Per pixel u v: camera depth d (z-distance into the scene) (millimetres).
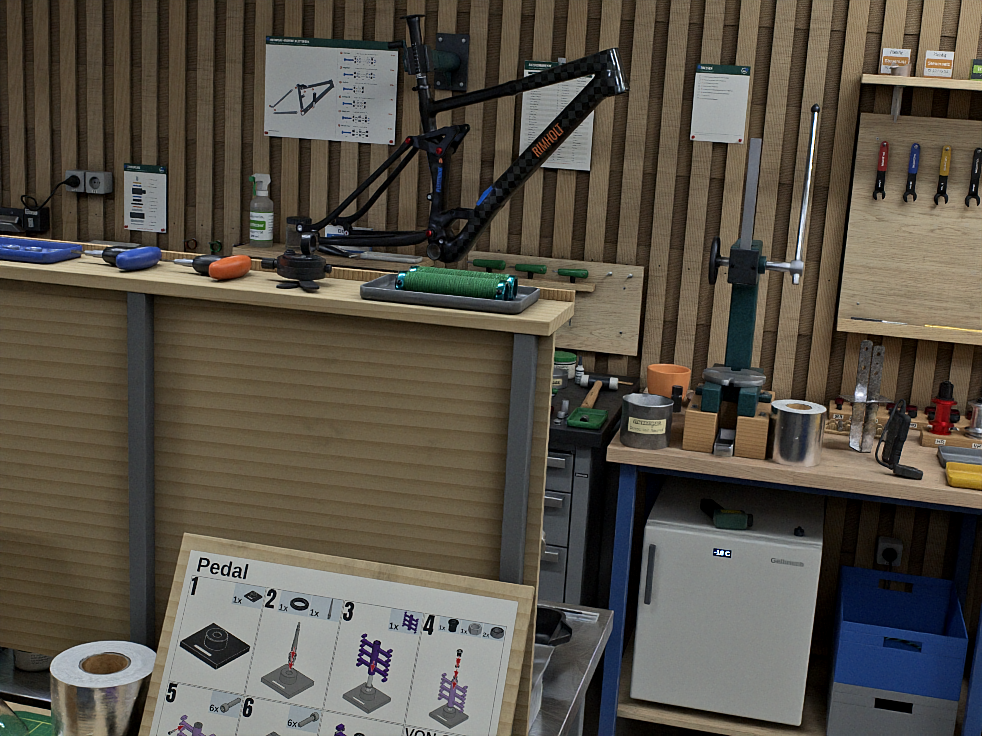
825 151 3565
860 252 3545
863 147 3487
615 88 3164
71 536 1748
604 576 3901
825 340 3655
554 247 3799
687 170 3671
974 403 3287
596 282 3750
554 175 3775
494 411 1557
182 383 1657
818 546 3195
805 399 3703
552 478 3293
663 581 3291
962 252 3477
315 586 1568
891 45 3452
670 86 3621
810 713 3418
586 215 3775
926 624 3537
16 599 1793
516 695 1488
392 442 1599
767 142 3585
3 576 1791
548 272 3780
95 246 1774
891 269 3533
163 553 1716
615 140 3706
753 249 3076
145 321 1627
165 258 1751
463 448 1577
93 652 1633
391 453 1602
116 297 1656
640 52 3623
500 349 1539
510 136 3766
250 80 3950
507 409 1552
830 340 3651
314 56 3866
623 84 3166
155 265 1718
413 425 1587
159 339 1653
